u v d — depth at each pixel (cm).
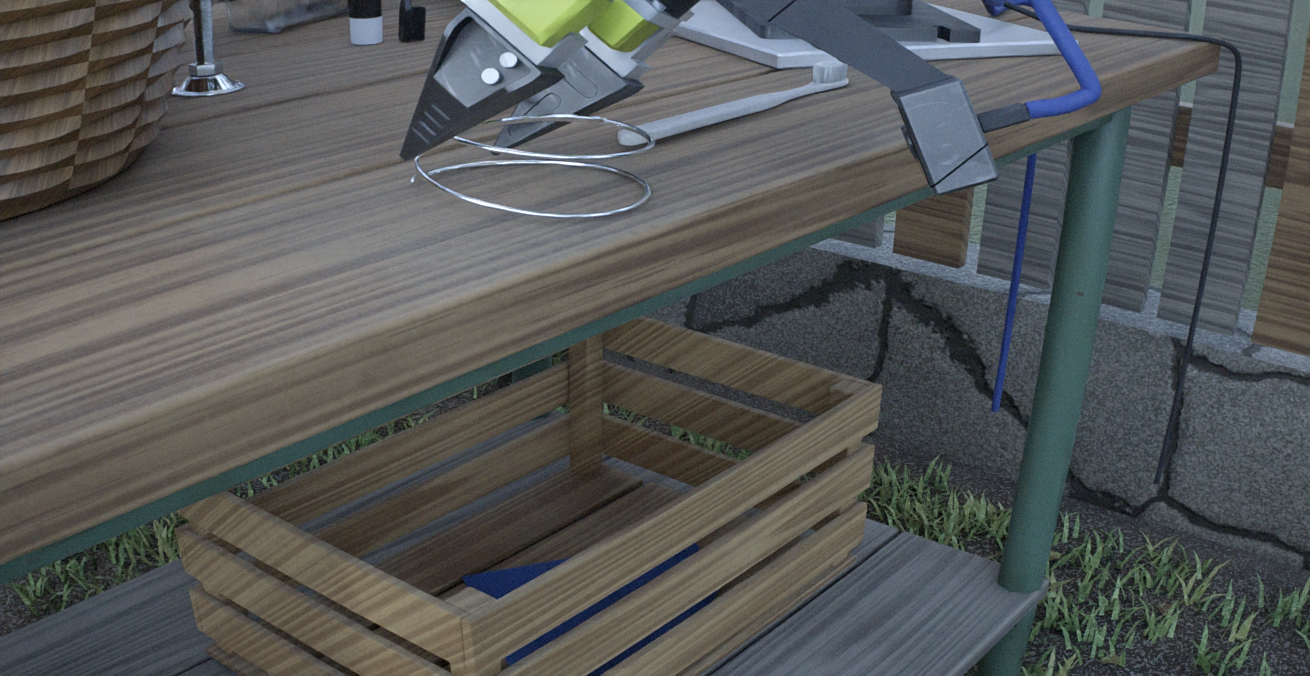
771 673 100.4
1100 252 96.4
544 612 80.3
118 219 46.2
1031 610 112.1
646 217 46.8
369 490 108.3
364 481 107.5
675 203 48.4
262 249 43.2
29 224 45.8
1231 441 150.2
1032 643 137.1
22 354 34.9
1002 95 67.8
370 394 37.8
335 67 71.9
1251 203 139.1
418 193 49.2
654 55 75.4
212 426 33.7
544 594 79.7
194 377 33.8
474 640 75.8
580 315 44.1
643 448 124.6
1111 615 141.7
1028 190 110.2
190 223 45.8
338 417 37.1
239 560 90.8
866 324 176.8
